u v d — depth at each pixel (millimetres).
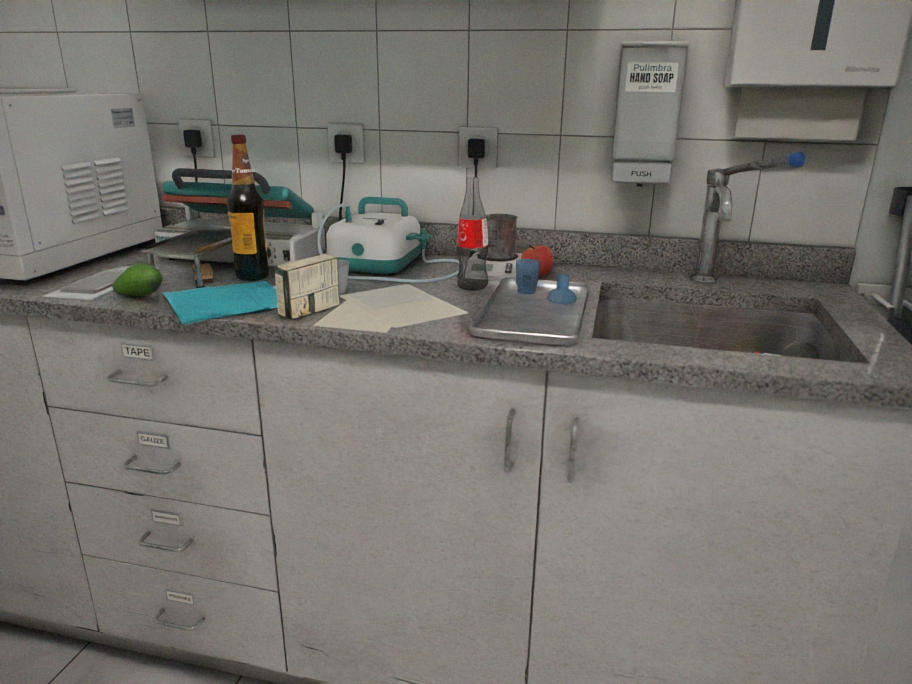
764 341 1340
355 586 1303
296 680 1533
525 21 1372
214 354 1190
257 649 1432
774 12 1169
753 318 1332
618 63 1359
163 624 1416
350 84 1501
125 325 1195
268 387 1187
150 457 1312
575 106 1406
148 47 1583
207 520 1335
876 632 1274
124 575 1450
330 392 1160
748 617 1119
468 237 1272
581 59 1372
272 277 1388
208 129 1612
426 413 1129
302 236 1452
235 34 1523
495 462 1130
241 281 1359
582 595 1183
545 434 1090
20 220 1277
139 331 1211
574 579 1175
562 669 1252
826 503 1018
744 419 1002
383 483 1201
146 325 1184
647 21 1320
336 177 1585
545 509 1139
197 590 1412
